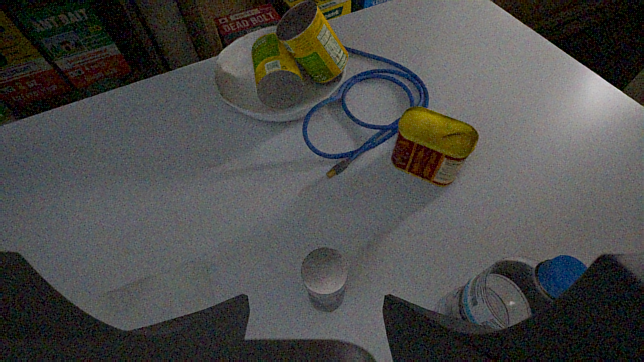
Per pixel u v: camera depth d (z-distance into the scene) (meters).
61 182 0.490
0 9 0.795
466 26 0.684
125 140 0.531
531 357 0.051
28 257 0.428
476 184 0.479
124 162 0.508
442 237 0.436
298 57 0.510
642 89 1.044
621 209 0.454
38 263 0.423
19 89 0.947
